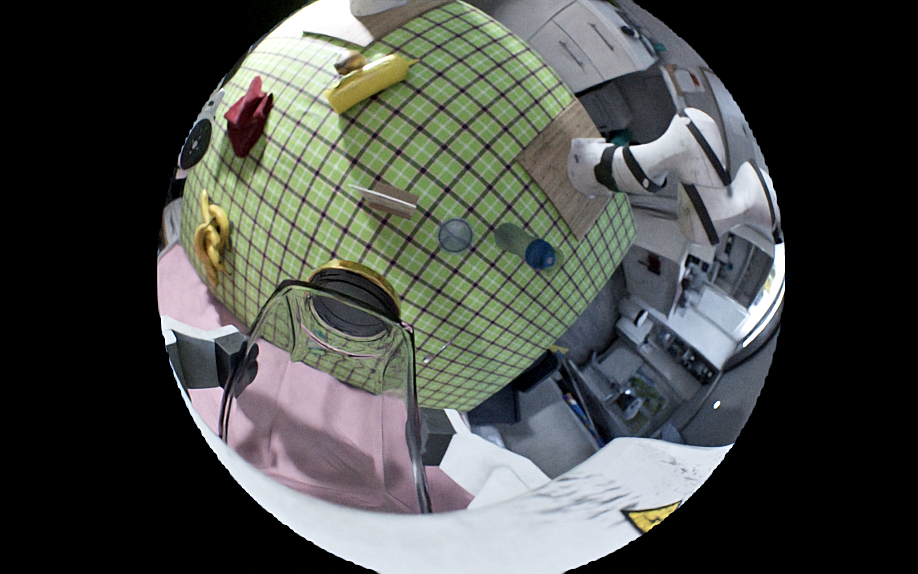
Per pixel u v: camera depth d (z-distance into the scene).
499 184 0.391
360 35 0.119
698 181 0.108
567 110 0.323
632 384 2.069
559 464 1.062
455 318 0.513
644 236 1.268
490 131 0.332
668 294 1.232
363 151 0.284
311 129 0.217
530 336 0.643
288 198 0.262
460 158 0.346
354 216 0.335
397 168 0.322
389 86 0.219
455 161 0.346
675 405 1.193
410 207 0.248
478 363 0.631
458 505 0.306
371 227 0.357
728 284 0.557
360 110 0.239
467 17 0.154
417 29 0.158
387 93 0.238
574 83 0.547
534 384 1.325
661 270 1.154
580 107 0.323
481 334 0.567
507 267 0.488
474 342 0.575
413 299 0.455
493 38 0.205
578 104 0.318
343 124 0.241
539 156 0.369
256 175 0.197
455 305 0.495
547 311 0.610
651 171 0.192
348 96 0.184
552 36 0.321
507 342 0.620
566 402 1.597
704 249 0.688
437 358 0.567
